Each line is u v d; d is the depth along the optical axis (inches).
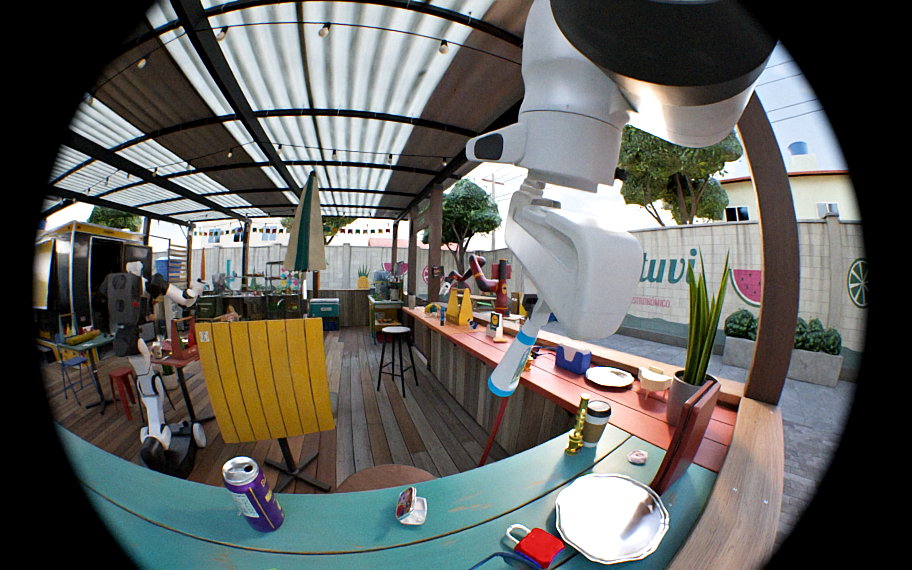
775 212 9.56
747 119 9.01
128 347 20.56
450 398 99.78
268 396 38.55
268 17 17.75
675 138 3.73
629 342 179.98
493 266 98.41
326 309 212.47
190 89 25.92
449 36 34.96
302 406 43.19
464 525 10.32
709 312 16.31
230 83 29.06
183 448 29.75
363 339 193.00
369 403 90.79
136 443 22.22
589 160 5.20
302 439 60.09
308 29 25.89
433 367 125.99
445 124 75.79
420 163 114.45
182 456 27.18
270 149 70.58
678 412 15.84
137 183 50.94
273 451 50.55
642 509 8.15
